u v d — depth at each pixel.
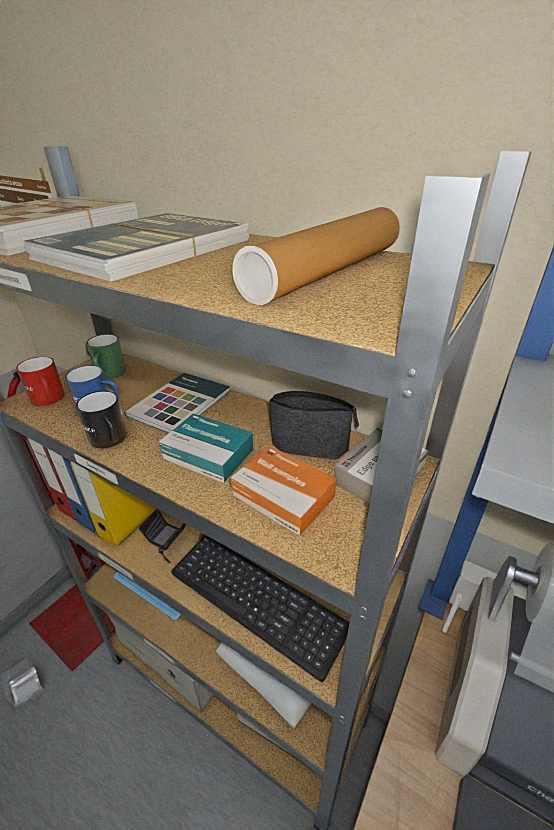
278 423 0.807
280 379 0.978
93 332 1.304
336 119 0.647
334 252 0.518
